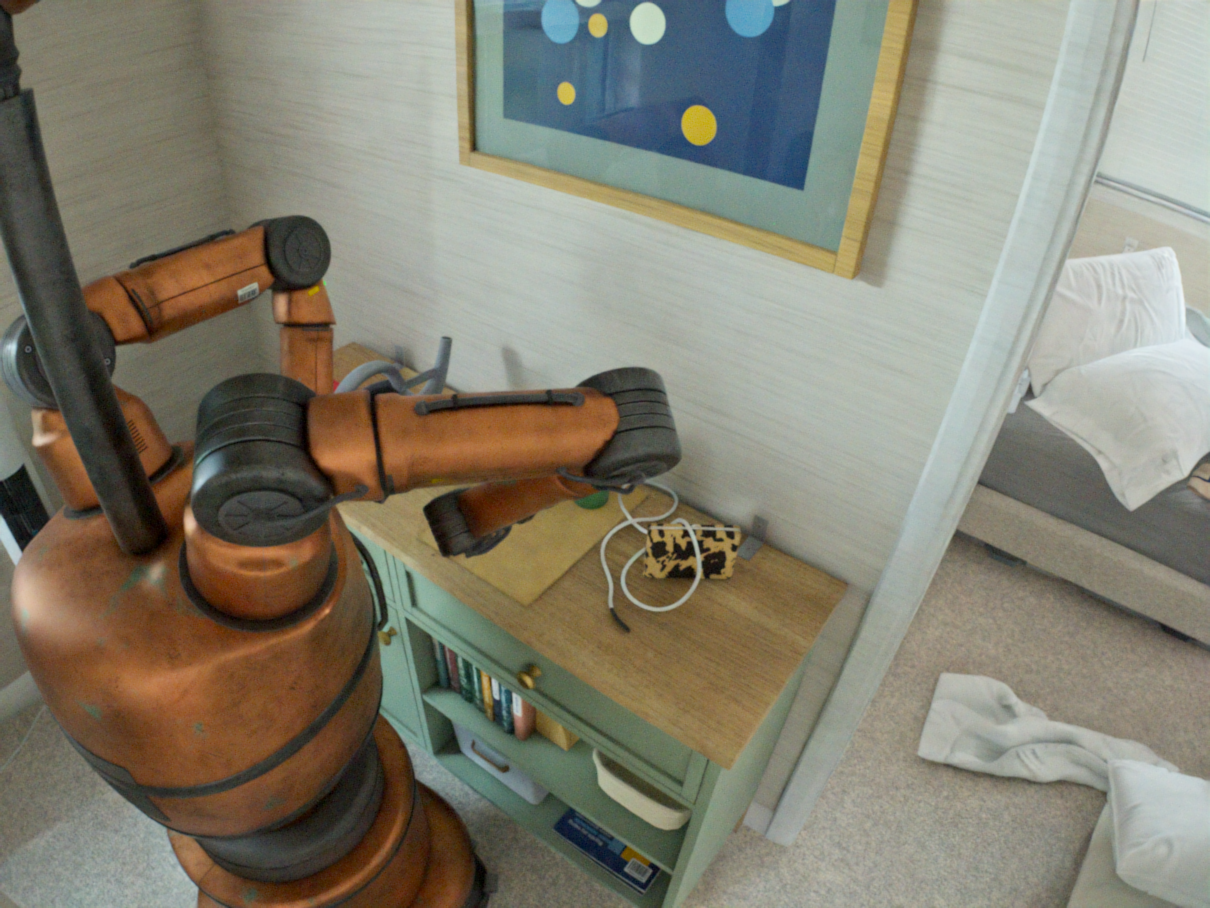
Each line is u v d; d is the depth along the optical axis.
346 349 1.506
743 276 0.946
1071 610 2.077
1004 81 0.657
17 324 0.678
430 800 1.299
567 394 0.649
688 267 0.989
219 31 1.347
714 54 0.807
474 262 1.229
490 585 1.025
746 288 0.952
